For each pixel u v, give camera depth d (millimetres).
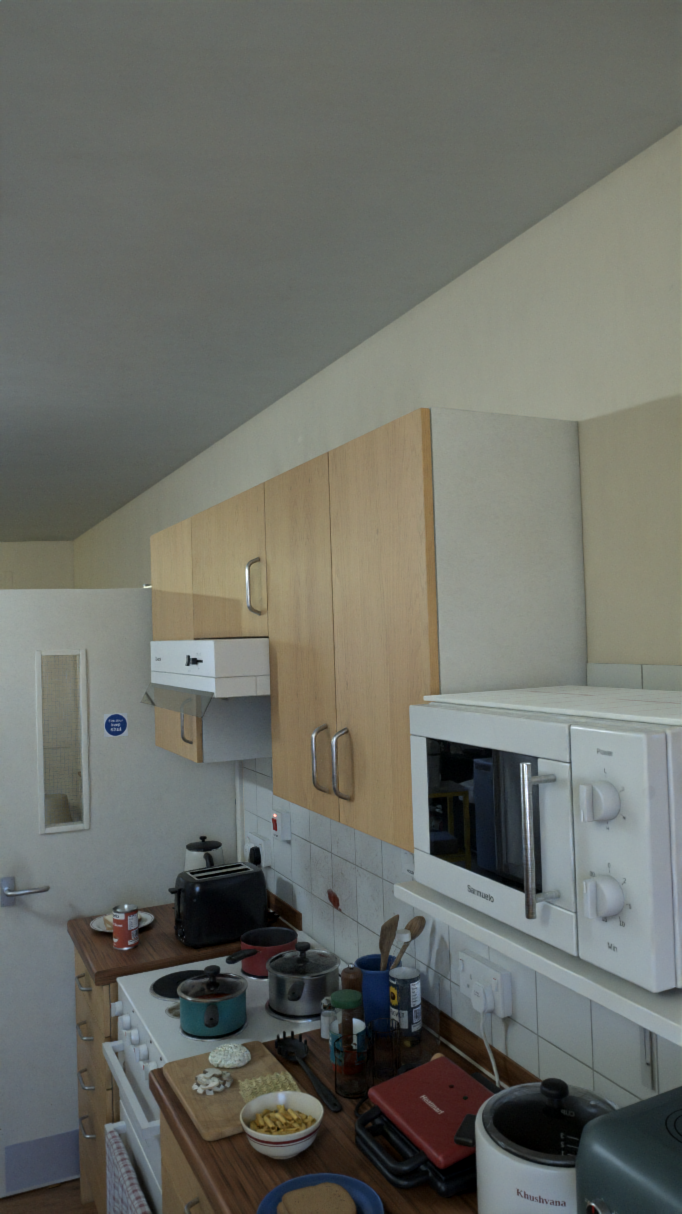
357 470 1583
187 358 2335
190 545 2557
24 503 4678
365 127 1289
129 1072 2256
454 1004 1892
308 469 1780
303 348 2283
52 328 2077
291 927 2700
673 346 1328
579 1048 1531
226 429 3151
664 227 1340
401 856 2023
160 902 3076
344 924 2381
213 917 2559
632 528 1411
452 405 1878
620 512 1434
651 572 1375
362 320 2091
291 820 2711
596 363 1479
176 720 2725
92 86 1172
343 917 2386
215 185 1442
